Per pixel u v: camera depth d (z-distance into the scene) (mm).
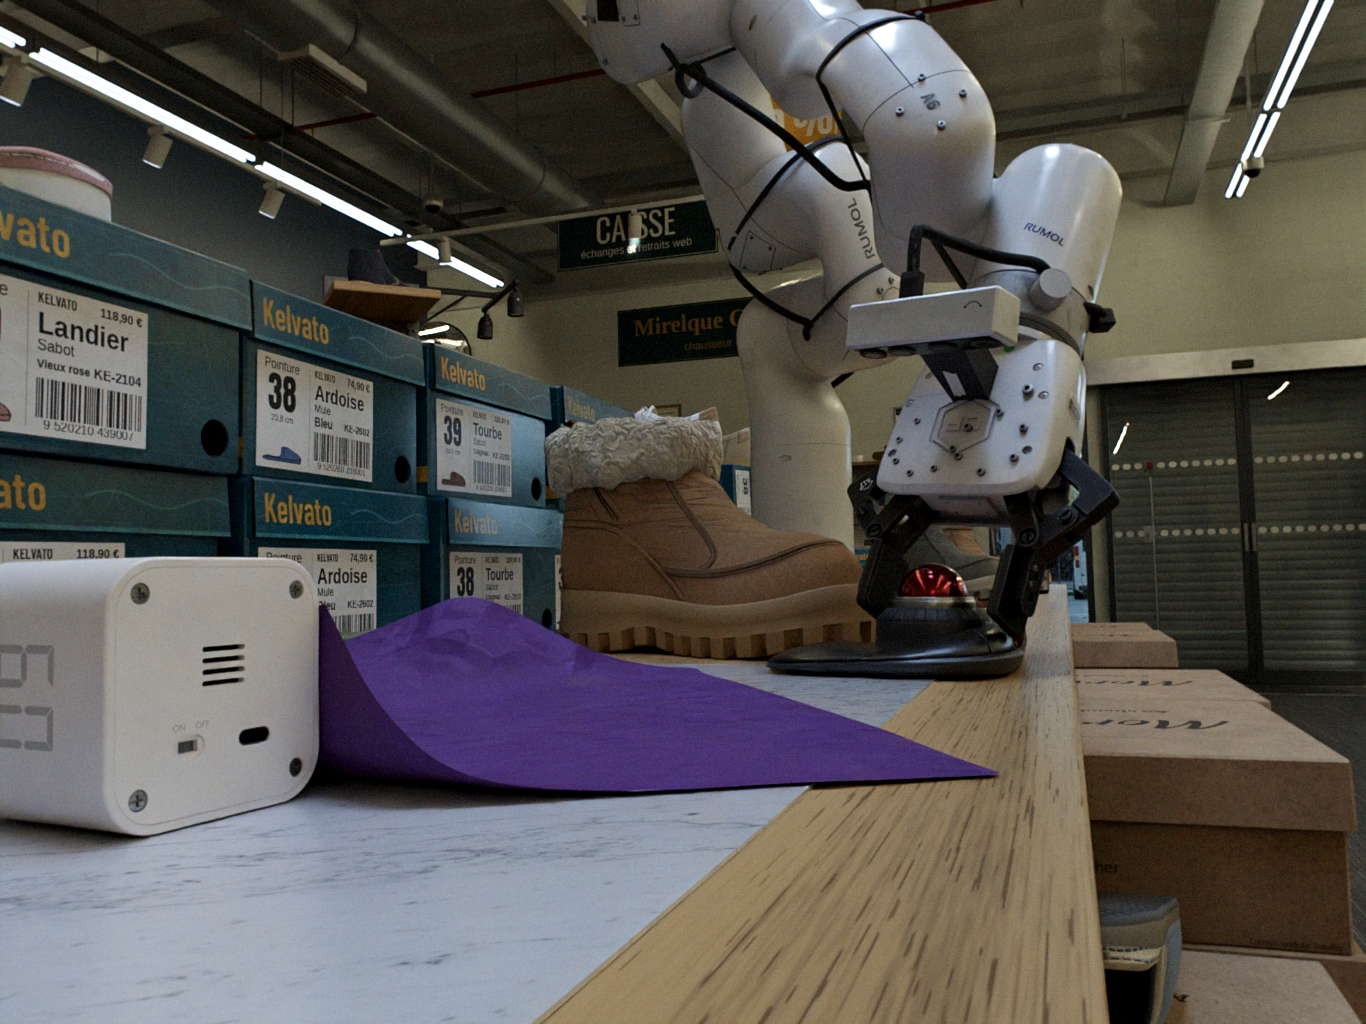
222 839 232
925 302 568
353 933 168
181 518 601
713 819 241
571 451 807
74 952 162
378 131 8407
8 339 494
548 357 9830
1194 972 661
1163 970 529
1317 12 5106
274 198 5930
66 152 6568
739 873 201
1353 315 7728
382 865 208
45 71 4637
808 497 984
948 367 596
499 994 142
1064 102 8149
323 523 704
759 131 967
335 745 279
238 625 258
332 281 3897
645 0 780
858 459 8565
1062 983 144
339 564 723
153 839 233
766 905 181
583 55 7257
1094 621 8208
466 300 10144
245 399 653
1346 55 7506
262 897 188
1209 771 708
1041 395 586
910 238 591
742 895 187
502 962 154
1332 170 7821
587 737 361
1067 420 587
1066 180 646
